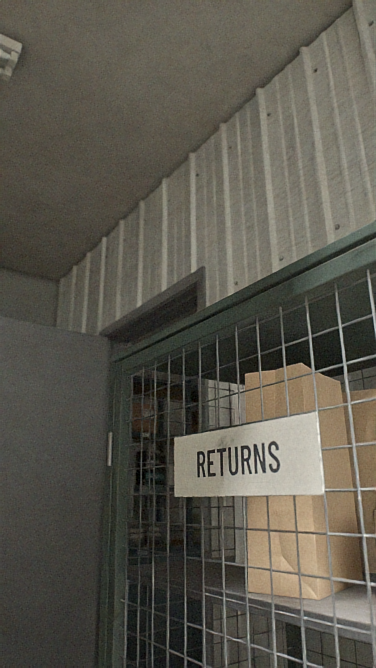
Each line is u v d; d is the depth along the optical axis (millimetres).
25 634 1948
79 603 2103
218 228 1903
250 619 1384
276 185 1655
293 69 1692
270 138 1731
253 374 808
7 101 1868
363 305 788
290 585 669
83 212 2626
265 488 636
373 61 1378
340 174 1417
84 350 2468
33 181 2358
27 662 1921
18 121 1972
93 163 2237
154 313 2254
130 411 1015
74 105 1897
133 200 2525
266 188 1668
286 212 1584
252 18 1545
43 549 2086
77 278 3173
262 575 701
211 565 988
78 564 2150
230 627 1444
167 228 2257
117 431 1024
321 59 1577
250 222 1738
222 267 1831
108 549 966
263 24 1565
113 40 1619
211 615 1506
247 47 1651
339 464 800
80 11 1514
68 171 2290
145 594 2758
